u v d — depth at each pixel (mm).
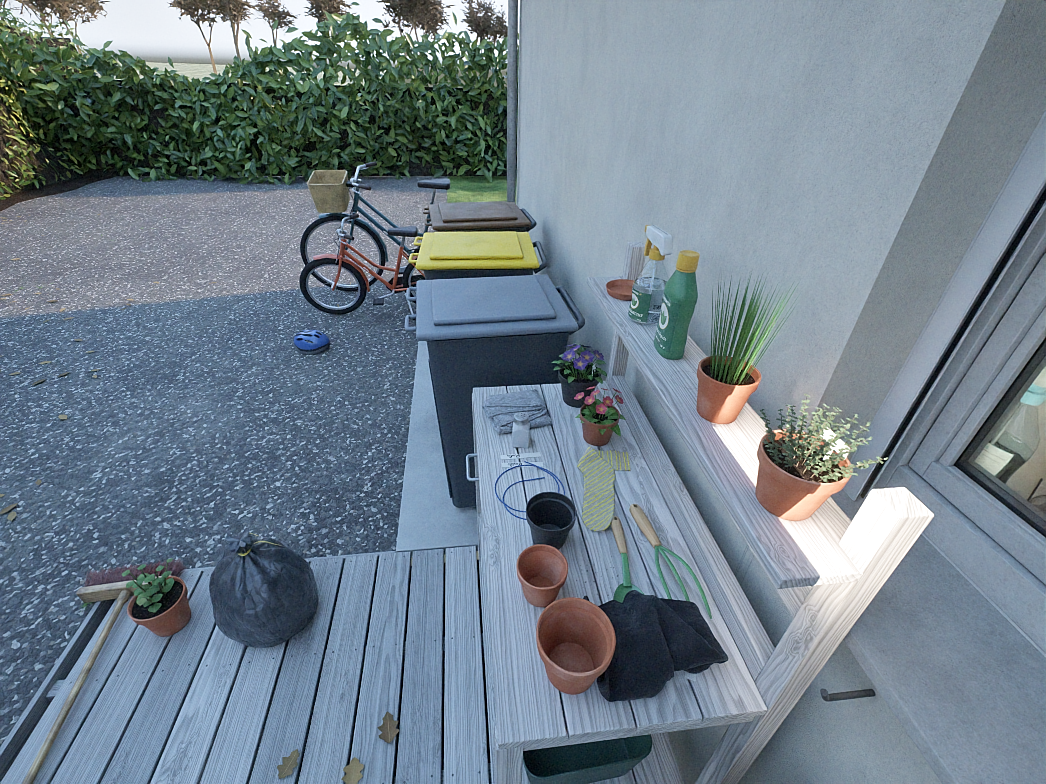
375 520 2189
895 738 675
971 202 619
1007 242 609
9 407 2834
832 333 747
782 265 855
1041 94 555
